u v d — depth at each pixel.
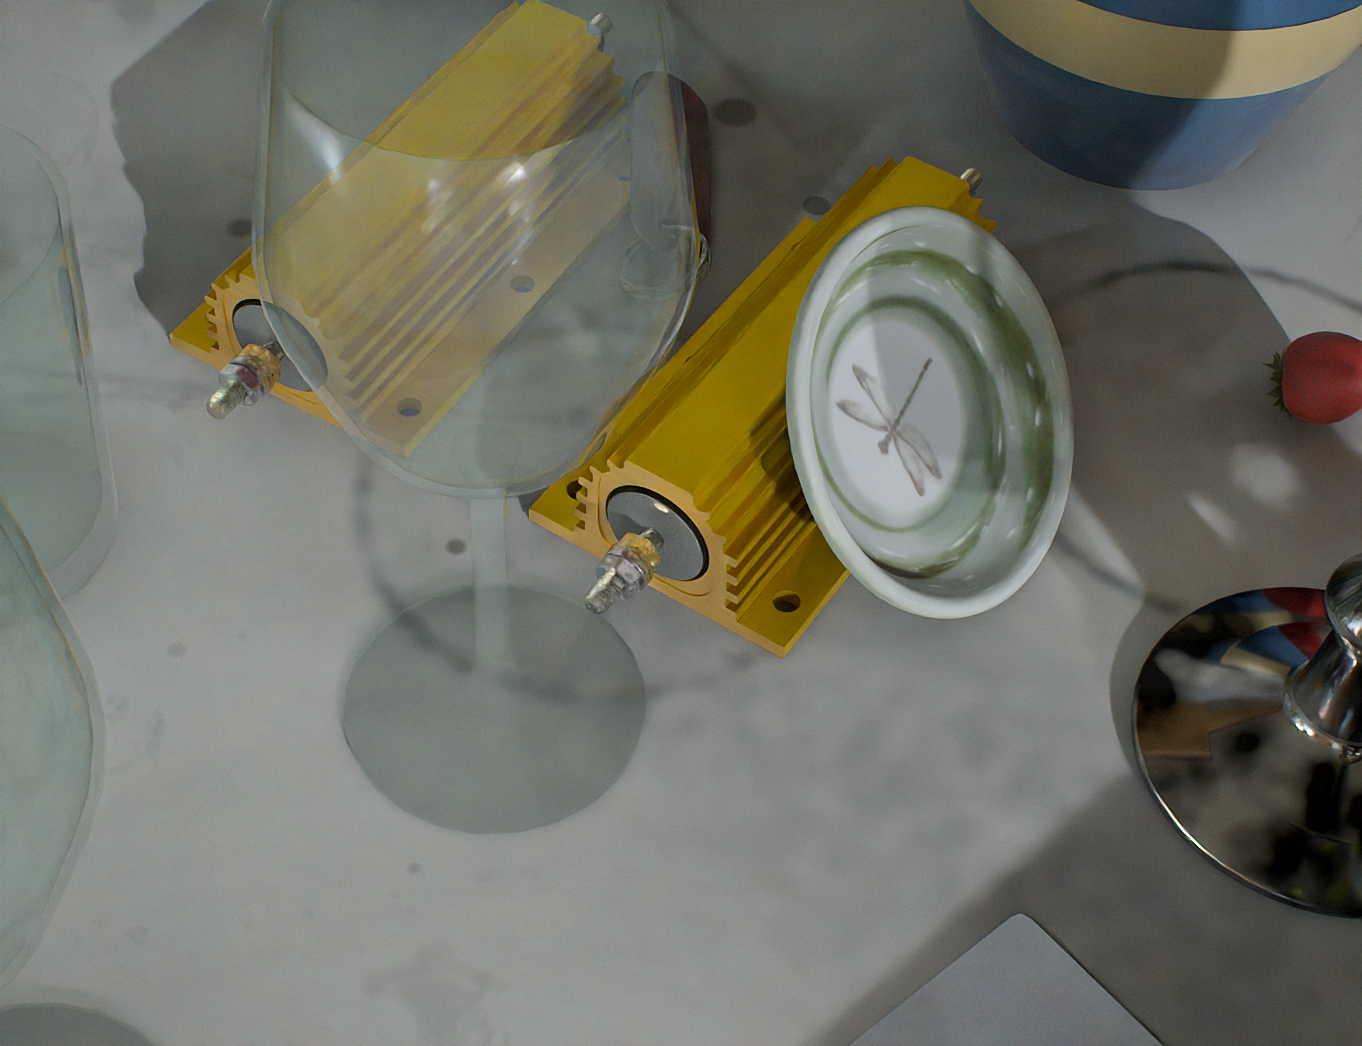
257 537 0.526
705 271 0.579
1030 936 0.465
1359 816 0.476
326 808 0.478
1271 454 0.557
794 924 0.465
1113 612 0.522
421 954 0.457
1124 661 0.513
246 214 0.597
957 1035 0.449
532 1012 0.449
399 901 0.465
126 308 0.572
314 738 0.490
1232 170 0.627
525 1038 0.446
